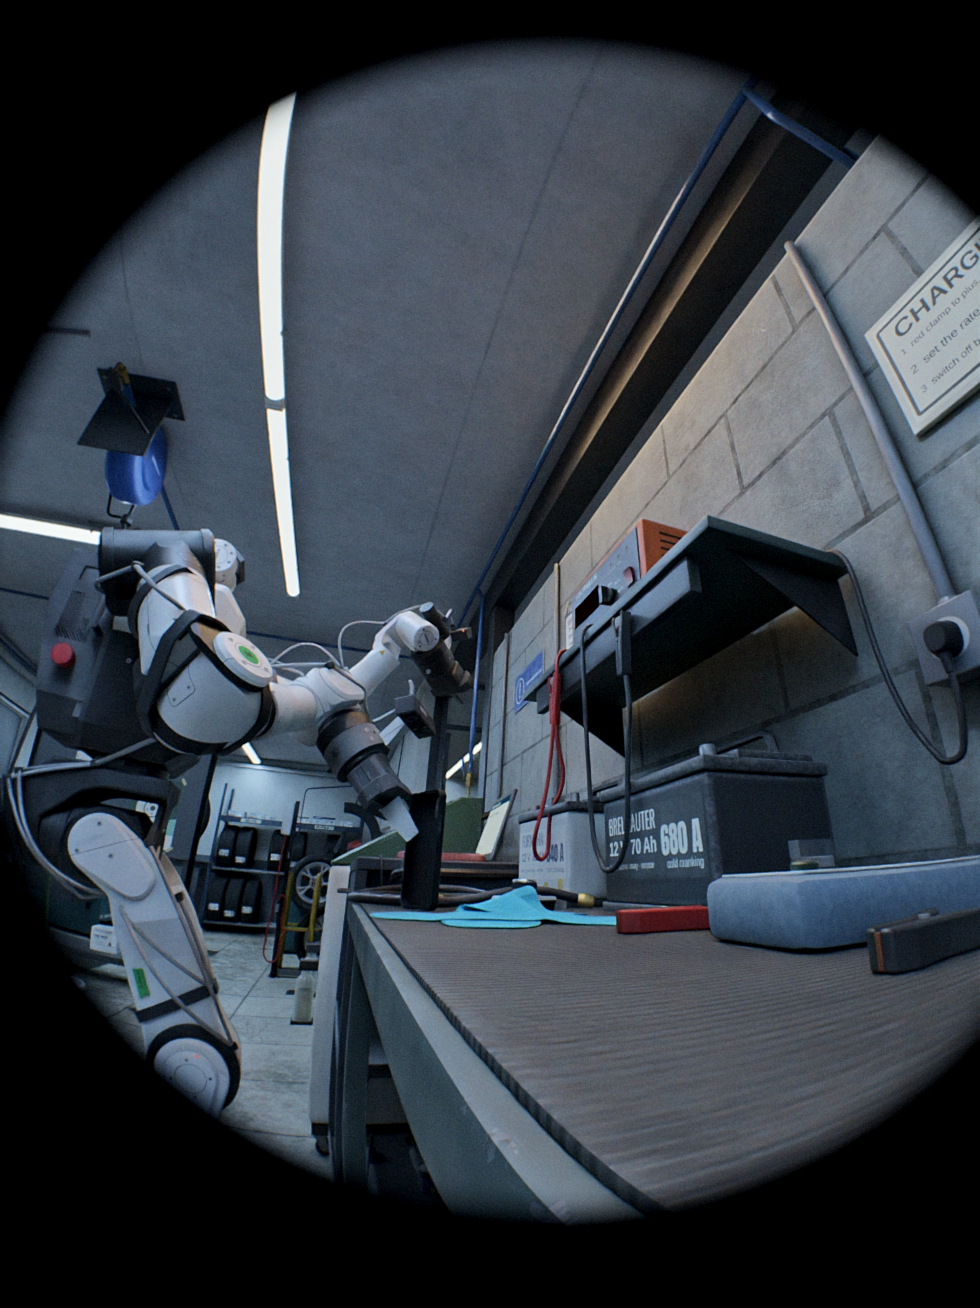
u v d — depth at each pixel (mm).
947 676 526
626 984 194
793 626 818
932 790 558
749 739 681
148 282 1396
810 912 250
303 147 1115
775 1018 134
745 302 1532
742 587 750
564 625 1815
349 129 1090
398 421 1983
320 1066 1358
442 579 3034
